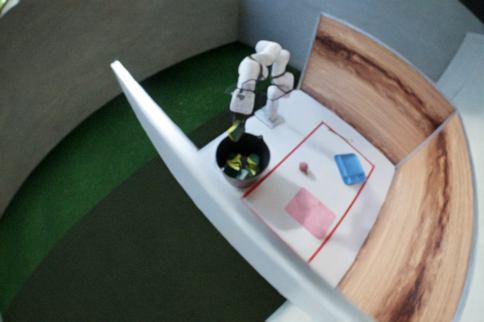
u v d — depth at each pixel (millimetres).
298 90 1706
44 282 1091
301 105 1588
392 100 1019
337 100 1446
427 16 878
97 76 2228
